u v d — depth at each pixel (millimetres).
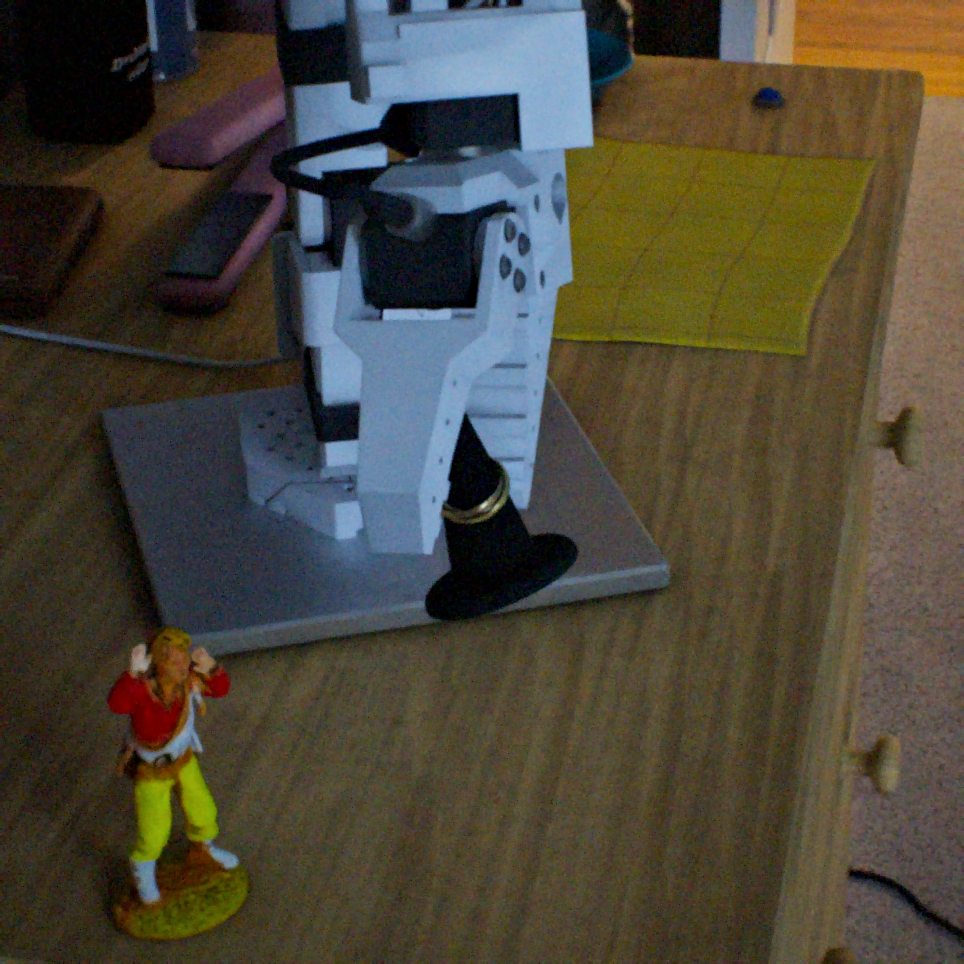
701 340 1100
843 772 1388
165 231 1211
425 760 839
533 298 707
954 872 2220
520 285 669
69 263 1156
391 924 767
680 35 3842
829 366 1081
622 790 823
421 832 805
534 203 691
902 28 4077
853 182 1248
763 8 3166
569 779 829
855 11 4150
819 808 1178
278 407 1000
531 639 901
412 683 878
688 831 804
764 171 1261
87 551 957
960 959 2120
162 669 727
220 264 1138
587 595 920
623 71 1331
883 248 1184
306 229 878
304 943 760
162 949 758
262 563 928
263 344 1106
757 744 844
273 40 1437
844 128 1312
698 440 1026
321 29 838
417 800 820
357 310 673
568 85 675
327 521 941
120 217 1226
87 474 1008
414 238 660
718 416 1043
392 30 666
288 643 897
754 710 861
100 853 798
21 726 859
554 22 672
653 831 804
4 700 872
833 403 1052
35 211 1189
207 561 929
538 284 694
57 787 829
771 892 777
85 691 876
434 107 673
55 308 1139
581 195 1239
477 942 759
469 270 661
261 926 767
